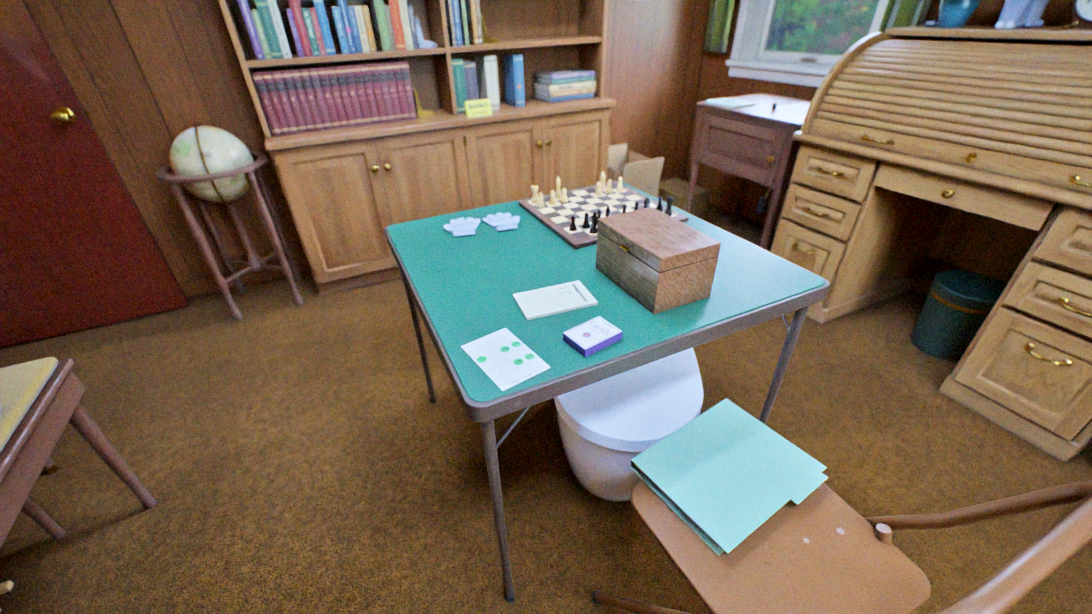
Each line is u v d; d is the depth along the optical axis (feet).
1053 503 1.880
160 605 3.864
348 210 7.453
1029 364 4.735
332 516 4.496
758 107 7.561
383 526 4.388
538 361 2.678
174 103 6.831
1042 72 4.449
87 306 7.241
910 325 6.734
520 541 4.216
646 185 9.561
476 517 4.431
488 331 2.953
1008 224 6.165
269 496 4.710
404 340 6.877
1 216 6.297
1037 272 4.493
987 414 5.205
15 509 2.964
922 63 5.288
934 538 4.101
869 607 2.304
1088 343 4.310
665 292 2.982
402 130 7.138
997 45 5.004
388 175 7.442
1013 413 4.983
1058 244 4.310
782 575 2.447
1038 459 4.747
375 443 5.243
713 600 2.357
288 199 7.054
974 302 5.531
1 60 5.599
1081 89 4.174
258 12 6.187
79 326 7.330
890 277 7.055
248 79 6.367
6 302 6.787
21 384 3.444
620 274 3.294
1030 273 4.542
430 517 4.449
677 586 3.842
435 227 4.415
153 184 7.205
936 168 4.940
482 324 3.021
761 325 6.867
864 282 6.788
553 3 8.329
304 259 8.708
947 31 5.517
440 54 7.564
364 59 7.536
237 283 8.123
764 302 3.119
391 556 4.142
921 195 5.213
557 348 2.780
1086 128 4.083
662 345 2.797
